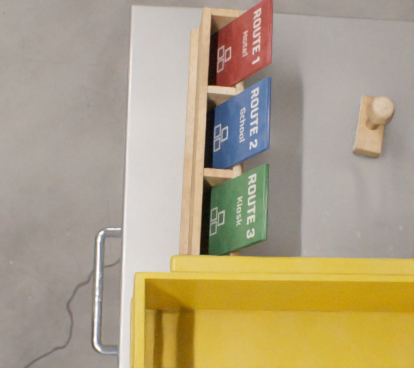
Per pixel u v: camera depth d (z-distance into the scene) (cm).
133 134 104.4
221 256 87.4
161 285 88.3
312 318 99.2
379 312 100.2
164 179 103.3
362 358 98.5
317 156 105.7
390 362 98.7
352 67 109.2
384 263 88.5
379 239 103.8
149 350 96.7
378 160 106.3
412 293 92.4
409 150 107.0
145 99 105.7
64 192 193.4
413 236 104.2
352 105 107.8
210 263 87.0
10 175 193.3
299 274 87.3
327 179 105.1
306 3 210.5
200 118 99.7
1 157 194.2
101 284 111.0
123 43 203.7
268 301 95.0
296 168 105.1
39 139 196.0
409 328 99.9
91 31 203.8
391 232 104.1
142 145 104.2
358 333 99.2
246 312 98.8
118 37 203.9
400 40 110.7
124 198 102.4
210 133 102.8
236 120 98.9
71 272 189.0
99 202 193.5
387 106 100.9
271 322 98.7
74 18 204.2
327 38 109.9
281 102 107.1
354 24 110.7
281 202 103.9
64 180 194.1
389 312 100.3
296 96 107.5
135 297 85.3
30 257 189.1
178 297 93.0
